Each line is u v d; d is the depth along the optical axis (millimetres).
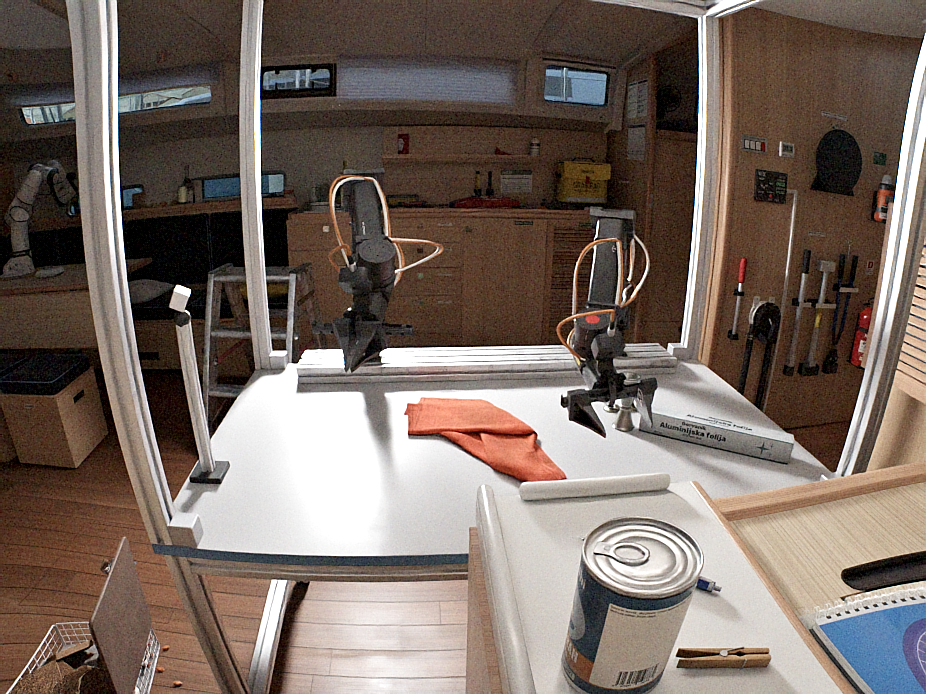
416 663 1311
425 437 1046
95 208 548
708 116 1237
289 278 2234
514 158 3462
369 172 1119
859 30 1915
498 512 527
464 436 1020
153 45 2420
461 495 866
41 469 2004
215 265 3373
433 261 3284
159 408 2698
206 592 770
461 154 3433
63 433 1977
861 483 559
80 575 1448
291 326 2225
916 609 355
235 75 2858
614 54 2957
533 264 3332
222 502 812
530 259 3321
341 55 2908
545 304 3418
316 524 780
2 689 1069
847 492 549
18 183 3255
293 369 1356
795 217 2177
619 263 1015
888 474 570
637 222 3193
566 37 2724
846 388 2509
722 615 376
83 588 1396
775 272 2268
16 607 1286
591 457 976
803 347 2404
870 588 402
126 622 1029
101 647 872
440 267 3309
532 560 459
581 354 962
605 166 3388
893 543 457
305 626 1413
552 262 3337
